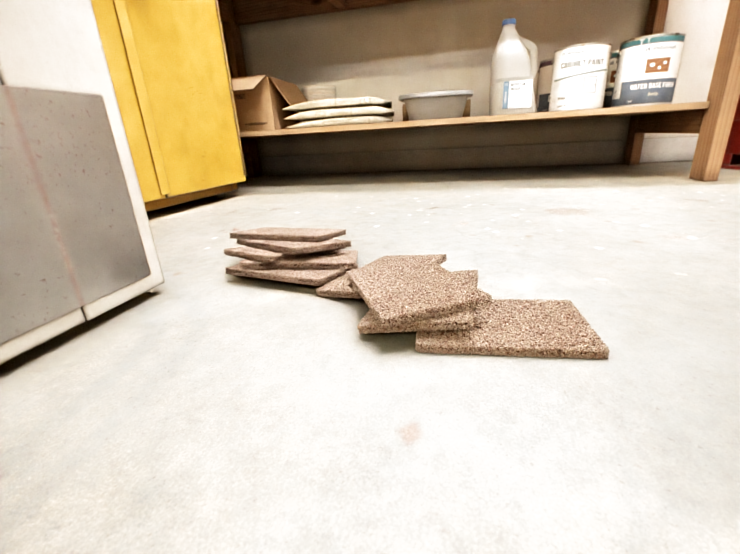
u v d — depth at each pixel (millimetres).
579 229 690
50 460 236
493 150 1867
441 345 325
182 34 1072
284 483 211
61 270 369
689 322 354
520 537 176
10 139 325
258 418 262
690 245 569
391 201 1098
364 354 332
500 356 318
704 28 1536
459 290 360
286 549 177
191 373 319
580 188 1136
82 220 388
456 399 270
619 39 1612
